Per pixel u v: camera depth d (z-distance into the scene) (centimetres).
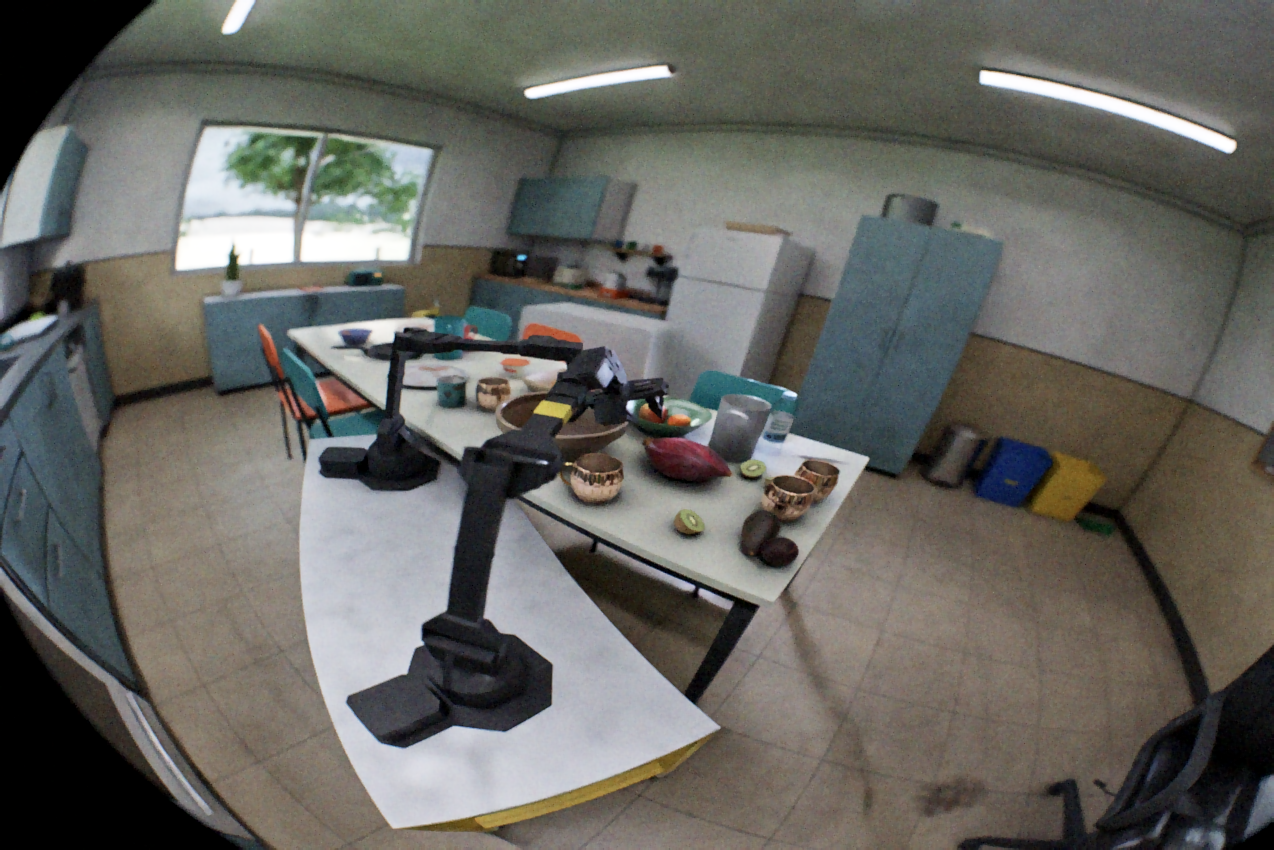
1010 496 248.1
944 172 237.9
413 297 311.9
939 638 128.0
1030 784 54.8
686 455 90.1
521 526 81.6
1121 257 206.6
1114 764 53.1
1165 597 142.6
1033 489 259.3
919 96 171.6
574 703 43.3
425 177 268.2
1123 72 81.5
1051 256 227.3
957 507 239.0
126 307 101.4
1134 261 203.2
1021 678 104.7
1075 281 225.2
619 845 37.8
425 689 34.6
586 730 38.8
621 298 310.7
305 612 41.2
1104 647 117.0
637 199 335.1
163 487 88.8
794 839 44.3
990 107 160.0
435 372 128.6
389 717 27.8
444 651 37.0
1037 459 234.3
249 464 131.7
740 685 100.4
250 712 34.7
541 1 100.9
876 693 100.5
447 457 100.2
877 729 85.2
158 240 105.9
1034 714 86.0
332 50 103.8
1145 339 213.7
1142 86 84.3
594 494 76.6
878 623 135.2
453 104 233.3
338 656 36.5
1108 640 121.2
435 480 89.1
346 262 250.3
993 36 93.4
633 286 359.5
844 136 255.2
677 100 239.4
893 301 235.6
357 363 122.5
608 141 329.9
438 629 37.7
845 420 267.1
